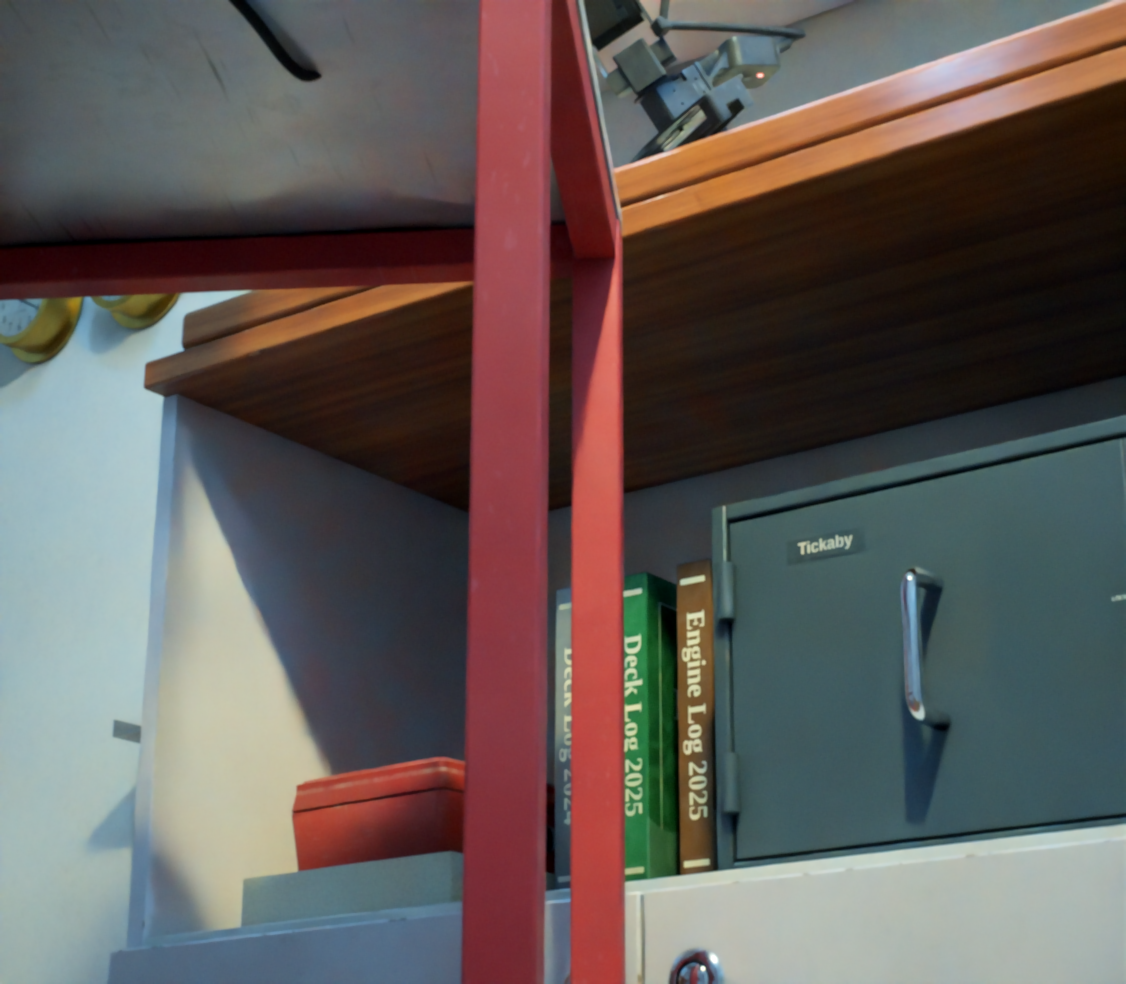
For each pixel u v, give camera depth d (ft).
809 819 4.787
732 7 7.002
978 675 4.636
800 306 5.614
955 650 4.683
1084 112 4.670
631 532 6.909
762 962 4.532
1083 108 4.654
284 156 4.685
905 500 4.852
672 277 5.453
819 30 7.041
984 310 5.633
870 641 4.812
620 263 4.969
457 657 6.962
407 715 6.716
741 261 5.366
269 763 6.201
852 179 4.961
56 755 8.313
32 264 5.071
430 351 5.898
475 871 3.059
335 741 6.436
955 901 4.312
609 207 4.765
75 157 4.693
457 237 4.983
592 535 4.721
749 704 4.955
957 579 4.725
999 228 5.191
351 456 6.662
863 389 6.140
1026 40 4.716
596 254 4.902
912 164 4.892
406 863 5.550
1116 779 4.395
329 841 5.854
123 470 8.513
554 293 5.545
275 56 4.242
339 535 6.623
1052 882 4.204
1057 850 4.214
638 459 6.677
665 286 5.503
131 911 5.758
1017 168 4.908
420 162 4.708
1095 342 5.824
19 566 8.738
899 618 4.784
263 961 5.352
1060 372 6.019
